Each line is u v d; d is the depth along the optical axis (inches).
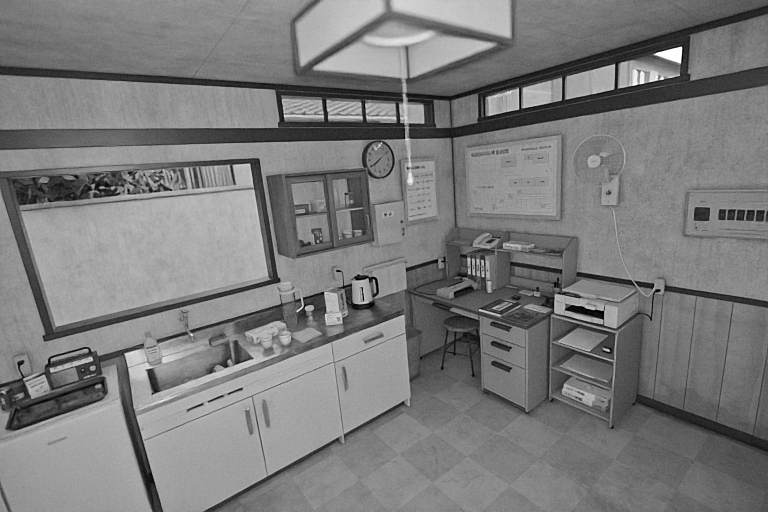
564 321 105.80
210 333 92.82
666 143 86.43
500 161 122.10
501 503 76.61
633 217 95.18
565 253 103.93
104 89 75.28
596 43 84.84
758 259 77.77
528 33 74.48
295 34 40.94
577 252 108.78
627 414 99.29
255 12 54.94
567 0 60.21
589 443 90.49
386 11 28.86
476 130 127.80
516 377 102.69
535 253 111.41
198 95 85.75
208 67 77.87
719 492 74.14
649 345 98.18
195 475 75.06
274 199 95.91
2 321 70.45
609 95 93.47
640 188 92.59
